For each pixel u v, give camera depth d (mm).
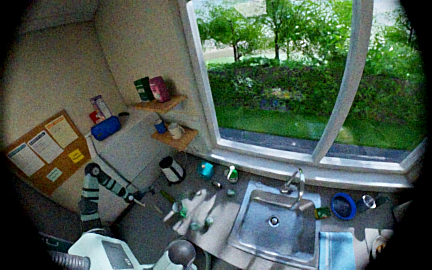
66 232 349
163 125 824
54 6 278
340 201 404
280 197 623
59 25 462
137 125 755
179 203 643
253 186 712
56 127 599
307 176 542
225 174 844
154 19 470
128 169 687
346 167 451
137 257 711
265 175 746
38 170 406
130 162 705
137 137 758
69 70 666
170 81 672
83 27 668
